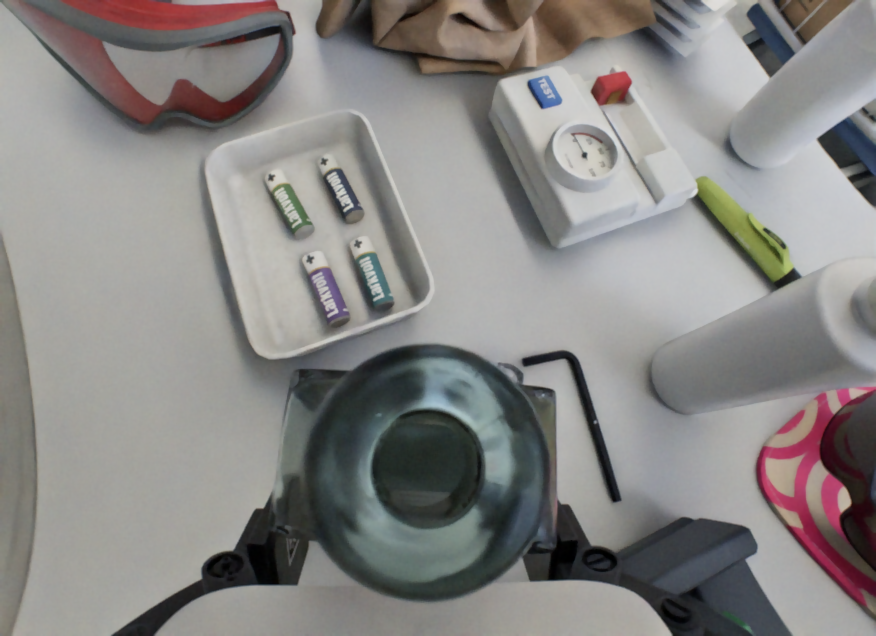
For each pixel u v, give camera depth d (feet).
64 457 0.834
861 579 0.873
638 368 0.978
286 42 1.001
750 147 1.102
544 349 0.975
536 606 0.280
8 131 1.030
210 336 0.928
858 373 0.529
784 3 4.695
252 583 0.346
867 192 4.876
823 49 0.898
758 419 0.964
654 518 0.888
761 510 0.905
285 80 1.132
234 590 0.282
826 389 0.601
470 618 0.270
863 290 0.531
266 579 0.381
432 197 1.064
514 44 1.097
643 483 0.907
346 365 0.932
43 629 0.767
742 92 1.251
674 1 1.146
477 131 1.128
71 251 0.956
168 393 0.887
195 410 0.882
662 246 1.072
